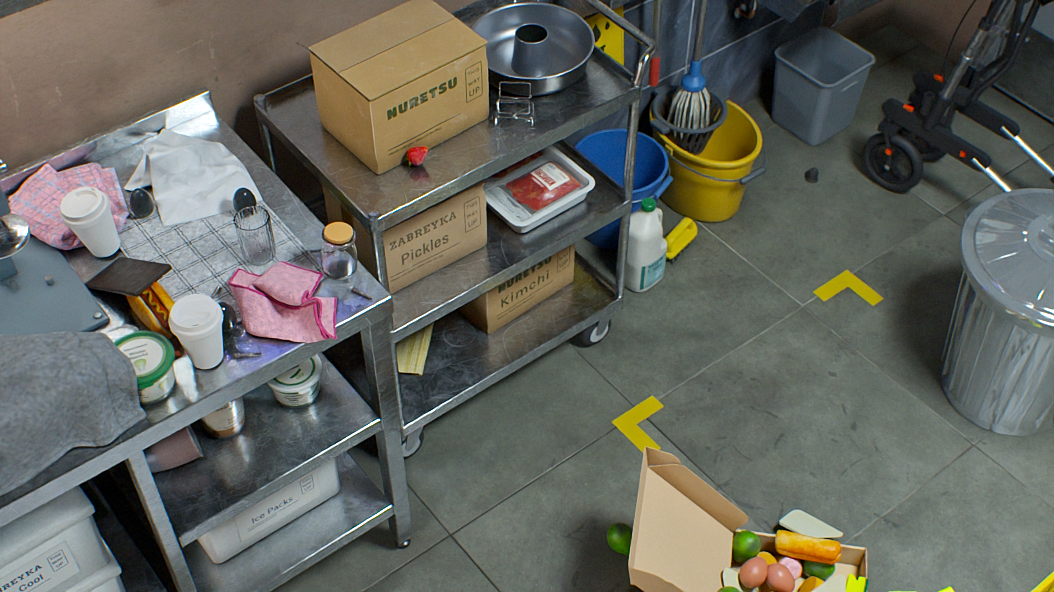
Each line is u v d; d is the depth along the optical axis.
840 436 3.251
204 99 2.689
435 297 2.878
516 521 3.070
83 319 2.307
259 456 2.553
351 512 2.845
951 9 4.187
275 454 2.557
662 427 3.262
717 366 3.398
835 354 3.431
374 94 2.495
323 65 2.574
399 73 2.540
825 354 3.431
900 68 4.263
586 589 2.950
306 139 2.707
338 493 2.878
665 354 3.423
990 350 3.064
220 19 2.639
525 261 2.938
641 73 2.790
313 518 2.833
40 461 2.103
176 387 2.222
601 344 3.444
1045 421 3.209
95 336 2.117
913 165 3.737
